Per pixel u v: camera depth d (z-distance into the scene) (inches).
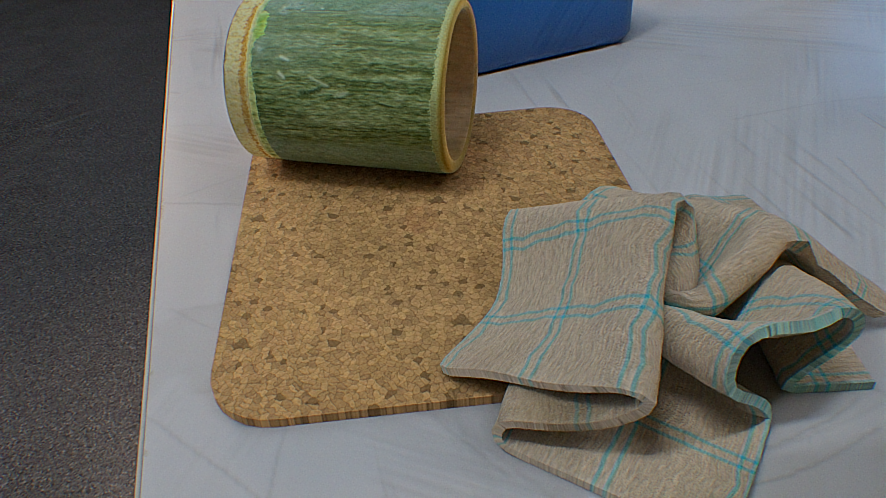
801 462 9.04
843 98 16.21
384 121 12.75
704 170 14.28
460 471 9.21
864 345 10.49
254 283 12.09
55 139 80.76
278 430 9.88
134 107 85.96
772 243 9.52
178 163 15.66
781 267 9.77
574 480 8.92
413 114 12.55
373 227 13.14
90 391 51.09
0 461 46.84
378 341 10.86
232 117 13.49
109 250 63.99
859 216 12.85
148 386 10.65
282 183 14.48
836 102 16.09
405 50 12.40
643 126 15.76
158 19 108.72
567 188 13.76
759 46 18.59
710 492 8.62
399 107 12.55
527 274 10.92
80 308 58.11
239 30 13.13
